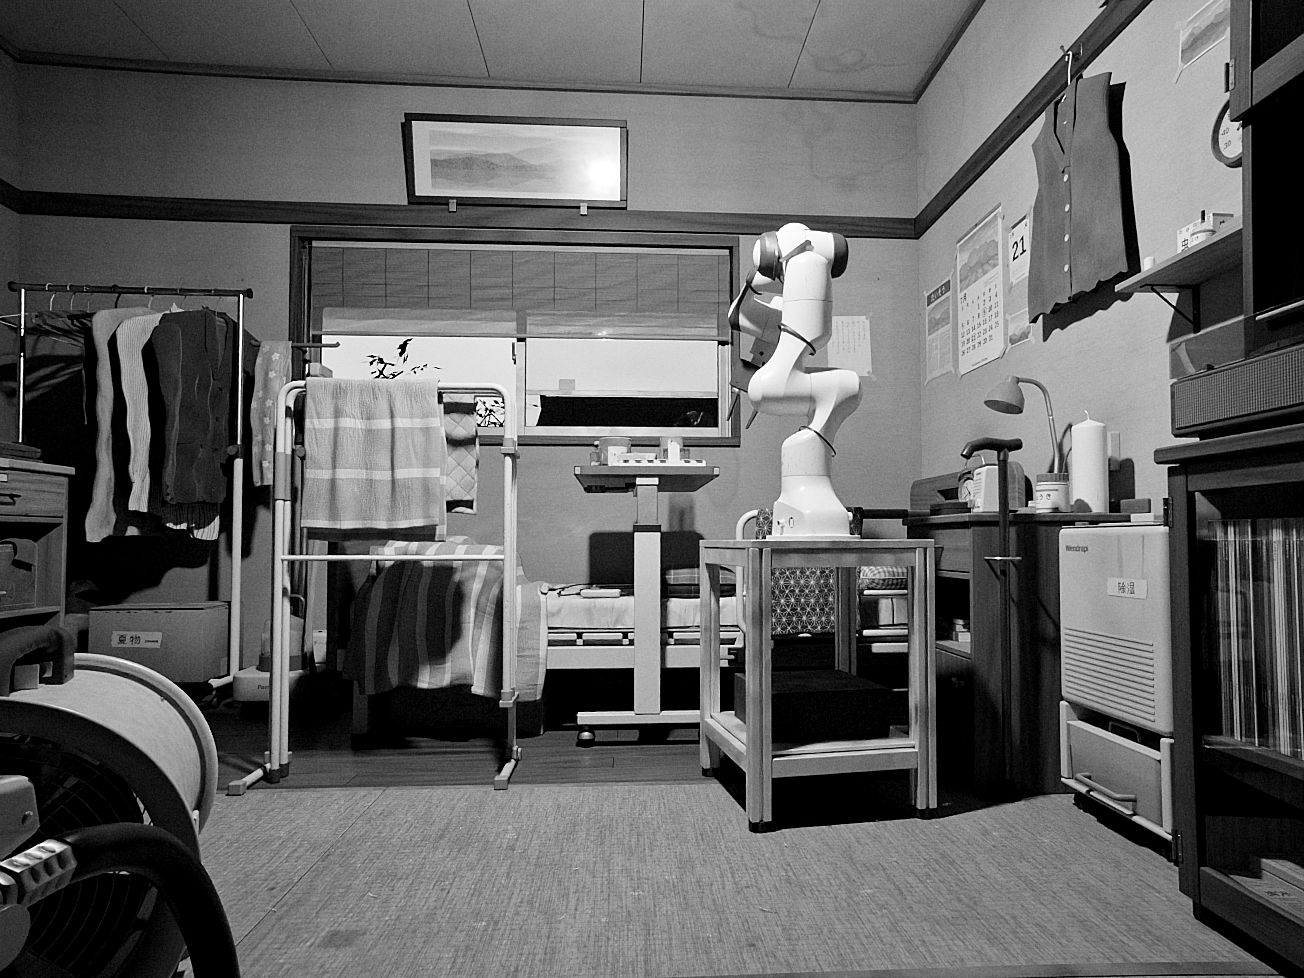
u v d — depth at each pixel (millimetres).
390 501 1896
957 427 2959
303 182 3197
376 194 3213
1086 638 1602
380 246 3215
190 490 2749
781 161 3324
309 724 2458
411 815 1641
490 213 3217
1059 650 1781
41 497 2490
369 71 3202
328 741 2250
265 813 1656
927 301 3247
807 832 1545
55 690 921
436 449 1899
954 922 1177
